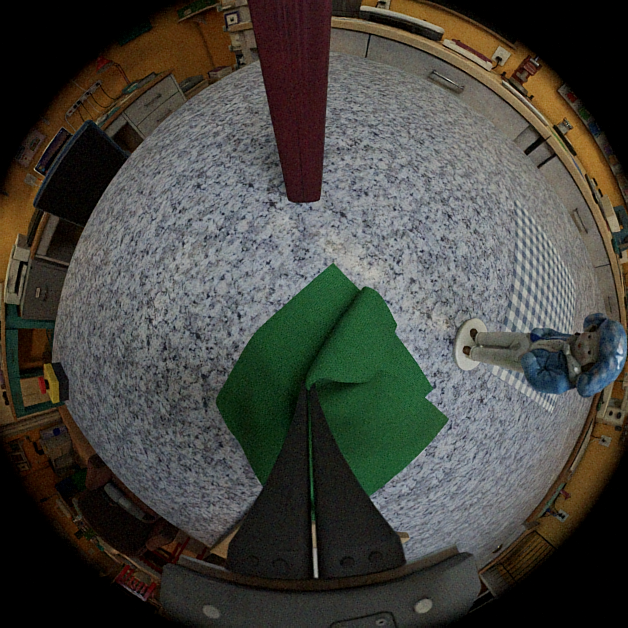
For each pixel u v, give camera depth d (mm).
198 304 203
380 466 191
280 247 206
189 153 217
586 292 206
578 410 185
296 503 54
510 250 208
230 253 206
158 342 201
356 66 237
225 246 207
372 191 211
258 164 213
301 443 86
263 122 219
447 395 197
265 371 172
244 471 192
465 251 207
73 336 200
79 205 368
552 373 68
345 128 218
